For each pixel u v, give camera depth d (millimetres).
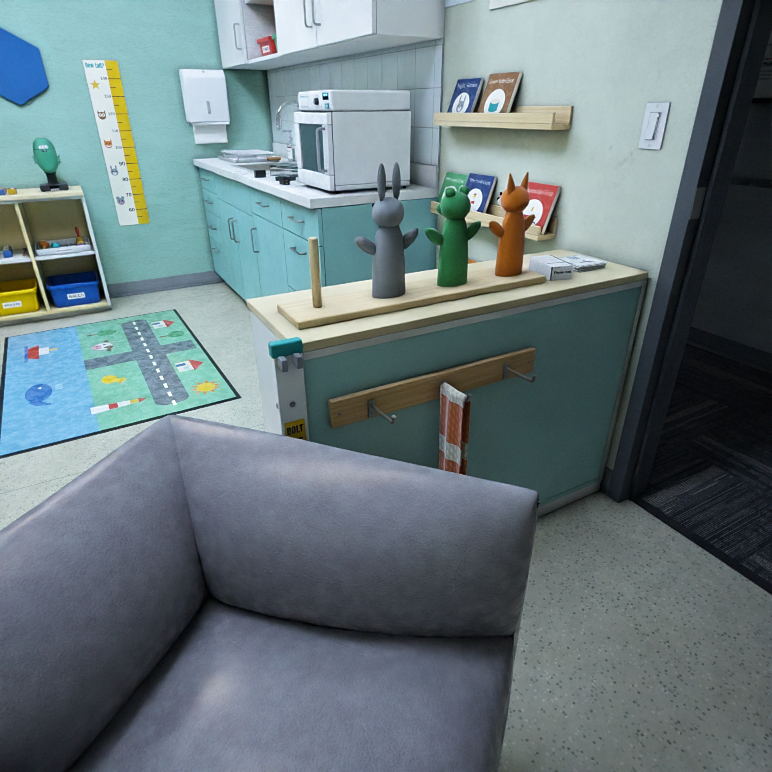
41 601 677
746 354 2867
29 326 3437
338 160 2180
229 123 3866
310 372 1147
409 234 1290
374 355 1211
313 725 714
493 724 788
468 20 1993
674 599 1511
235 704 739
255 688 761
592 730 1195
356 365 1198
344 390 1210
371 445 1316
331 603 833
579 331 1527
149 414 2430
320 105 2165
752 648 1374
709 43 1303
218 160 3719
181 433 960
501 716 813
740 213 2738
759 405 2487
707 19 1295
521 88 1847
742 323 2853
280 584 842
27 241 3279
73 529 753
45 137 3392
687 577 1582
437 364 1315
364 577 810
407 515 805
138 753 697
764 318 2752
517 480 1670
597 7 1535
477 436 1495
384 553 801
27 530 729
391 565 802
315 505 832
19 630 648
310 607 846
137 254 3917
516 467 1641
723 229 2828
